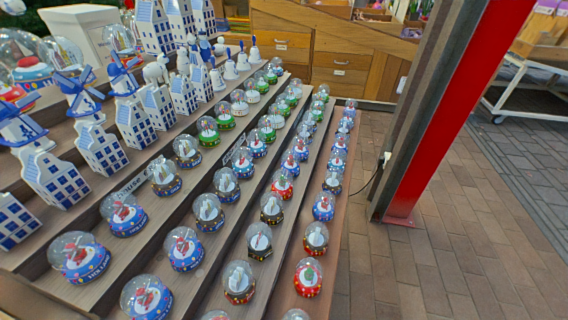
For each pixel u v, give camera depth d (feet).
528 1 2.135
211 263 1.107
